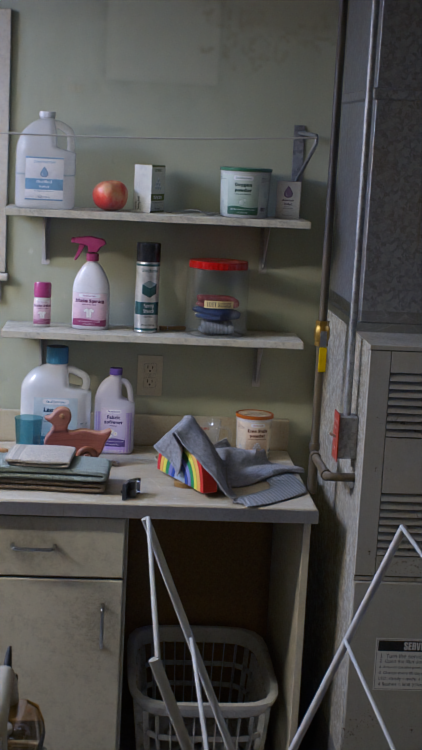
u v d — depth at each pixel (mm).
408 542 3096
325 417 3590
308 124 3627
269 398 3757
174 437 3242
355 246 3058
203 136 3615
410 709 3166
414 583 3112
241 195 3482
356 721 3163
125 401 3602
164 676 1592
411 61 3116
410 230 3185
